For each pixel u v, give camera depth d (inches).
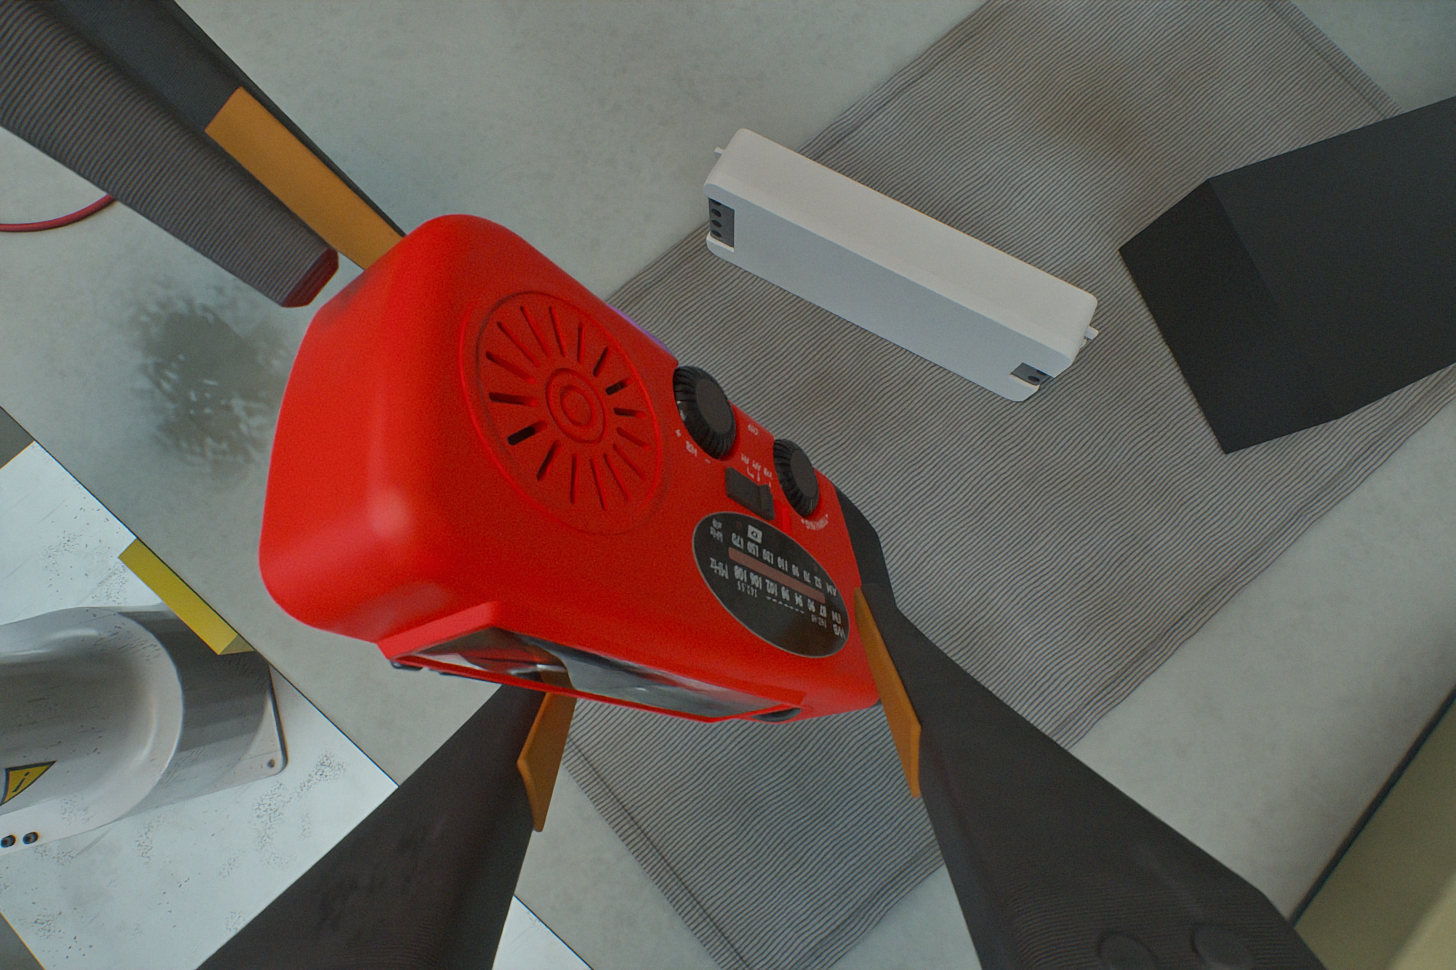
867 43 14.55
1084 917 2.51
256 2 14.61
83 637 15.53
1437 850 11.04
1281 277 11.46
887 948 12.25
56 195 14.03
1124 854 2.75
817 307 13.60
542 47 14.50
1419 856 11.19
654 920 12.30
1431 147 12.77
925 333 12.55
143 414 13.45
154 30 4.59
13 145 14.17
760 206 11.39
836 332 13.54
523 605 3.00
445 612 2.99
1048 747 3.39
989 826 2.96
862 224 11.37
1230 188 11.65
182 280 13.81
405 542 2.61
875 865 12.26
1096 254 13.77
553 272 3.69
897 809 12.39
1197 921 2.46
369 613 2.97
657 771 12.45
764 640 4.29
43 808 15.09
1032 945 2.47
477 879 3.05
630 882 12.38
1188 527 13.07
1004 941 2.60
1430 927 10.44
